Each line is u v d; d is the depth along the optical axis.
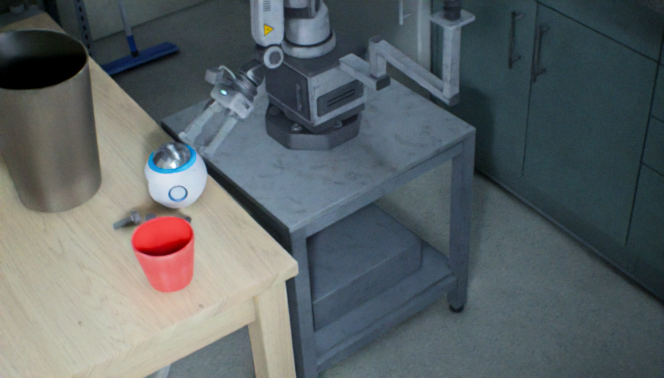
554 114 2.562
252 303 1.709
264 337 1.743
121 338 1.545
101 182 1.876
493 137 2.839
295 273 1.674
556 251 2.753
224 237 1.732
